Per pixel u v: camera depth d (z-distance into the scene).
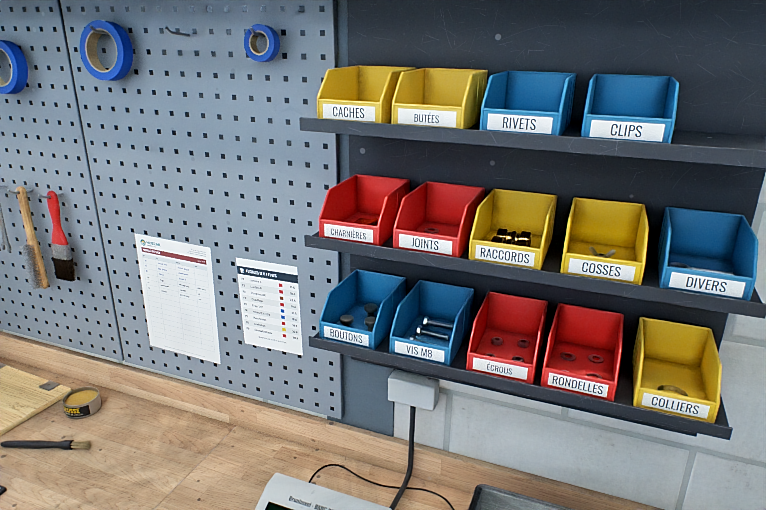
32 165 1.372
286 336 1.258
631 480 1.088
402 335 1.019
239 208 1.188
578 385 0.864
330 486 1.232
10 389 1.522
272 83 1.062
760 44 0.776
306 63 1.024
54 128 1.305
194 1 1.064
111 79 1.141
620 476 1.094
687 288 0.759
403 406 1.230
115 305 1.433
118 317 1.444
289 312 1.232
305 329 1.233
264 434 1.387
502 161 0.958
